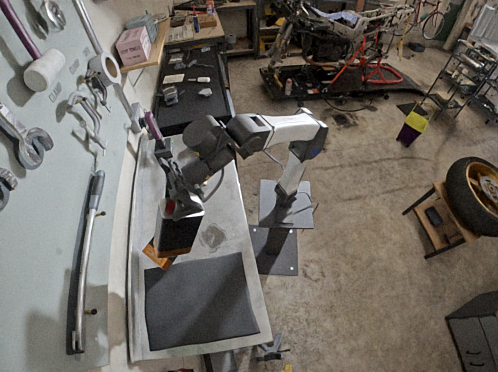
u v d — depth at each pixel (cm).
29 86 30.7
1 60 24.8
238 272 71.3
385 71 276.0
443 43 419.0
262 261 153.6
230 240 78.4
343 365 111.3
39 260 30.4
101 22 69.1
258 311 64.2
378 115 249.3
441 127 239.8
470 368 87.7
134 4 108.6
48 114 38.5
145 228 81.1
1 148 25.7
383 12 191.8
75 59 49.0
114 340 48.5
